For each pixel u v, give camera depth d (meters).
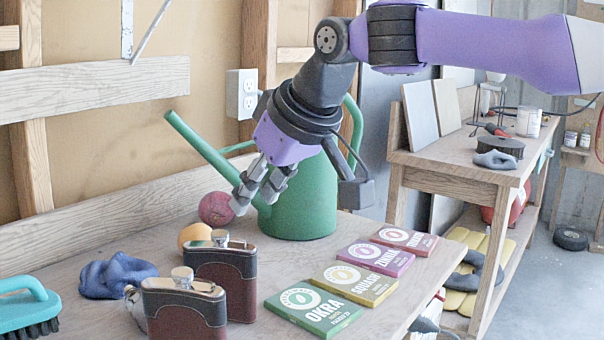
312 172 0.838
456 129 1.891
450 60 0.310
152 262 0.756
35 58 0.645
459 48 0.299
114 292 0.628
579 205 3.092
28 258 0.670
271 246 0.842
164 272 0.726
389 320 0.625
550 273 2.468
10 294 0.606
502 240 1.390
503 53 0.283
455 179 1.427
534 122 1.813
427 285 0.720
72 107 0.700
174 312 0.485
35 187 0.689
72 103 0.699
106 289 0.628
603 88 0.251
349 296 0.674
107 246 0.798
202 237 0.737
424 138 1.564
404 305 0.663
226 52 1.124
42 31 0.722
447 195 1.454
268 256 0.803
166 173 1.043
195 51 1.040
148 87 0.823
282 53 1.168
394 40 0.317
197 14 1.019
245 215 0.979
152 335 0.493
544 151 2.004
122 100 0.781
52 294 0.557
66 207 0.729
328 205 0.875
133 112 0.933
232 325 0.601
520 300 2.199
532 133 1.827
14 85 0.605
